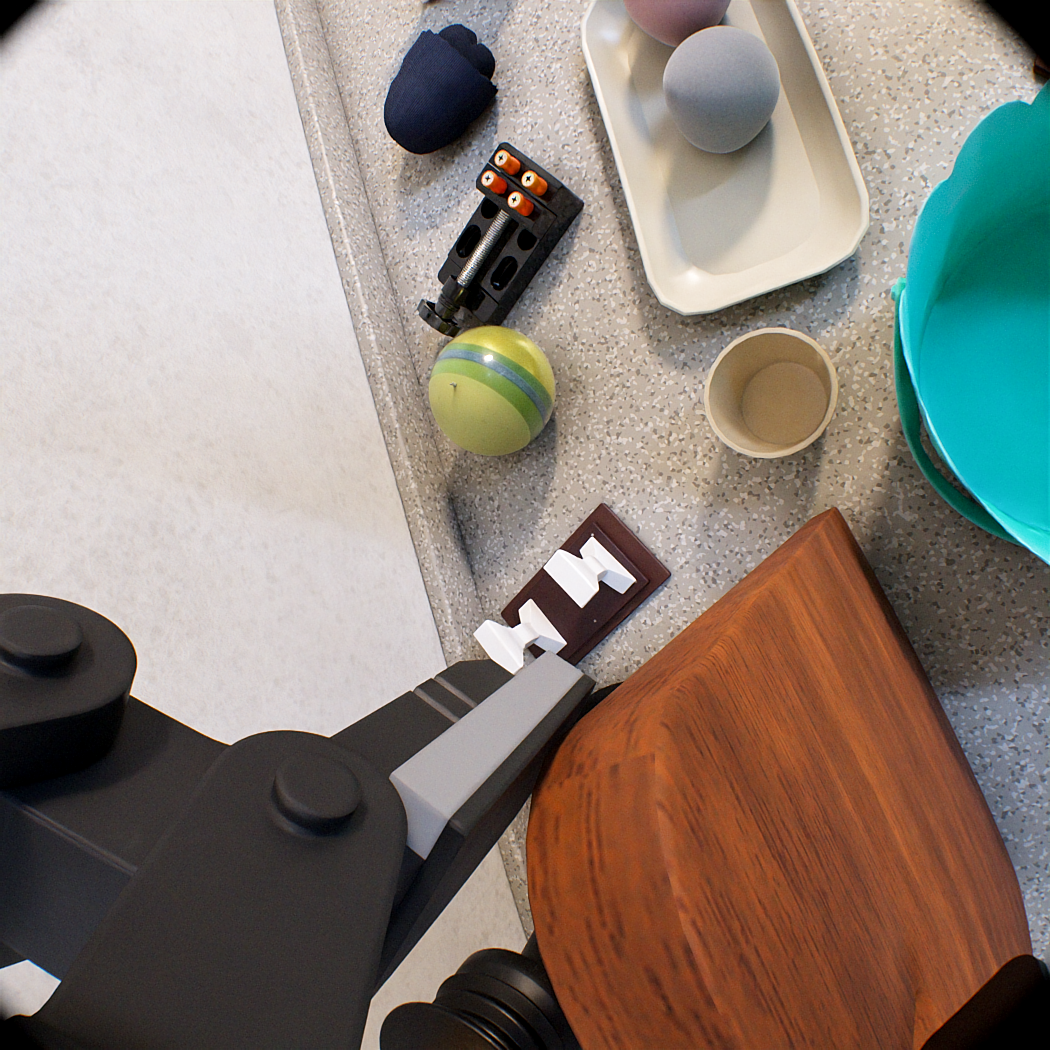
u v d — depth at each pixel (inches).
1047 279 10.14
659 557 14.84
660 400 14.48
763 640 3.40
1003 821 11.36
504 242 16.26
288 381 14.83
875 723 4.98
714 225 13.27
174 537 11.36
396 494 16.99
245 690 11.71
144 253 12.29
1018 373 10.62
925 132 11.03
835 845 2.79
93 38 12.11
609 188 14.62
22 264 10.02
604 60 13.84
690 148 13.34
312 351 15.79
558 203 14.28
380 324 17.34
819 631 4.79
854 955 2.37
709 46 10.83
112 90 12.38
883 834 3.60
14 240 9.97
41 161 10.66
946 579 11.72
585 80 14.63
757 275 12.81
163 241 12.76
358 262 17.27
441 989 8.70
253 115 16.17
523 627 15.19
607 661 15.80
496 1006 7.80
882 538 12.30
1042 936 10.86
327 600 14.00
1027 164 8.44
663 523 14.71
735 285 13.05
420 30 17.05
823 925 2.26
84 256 11.11
